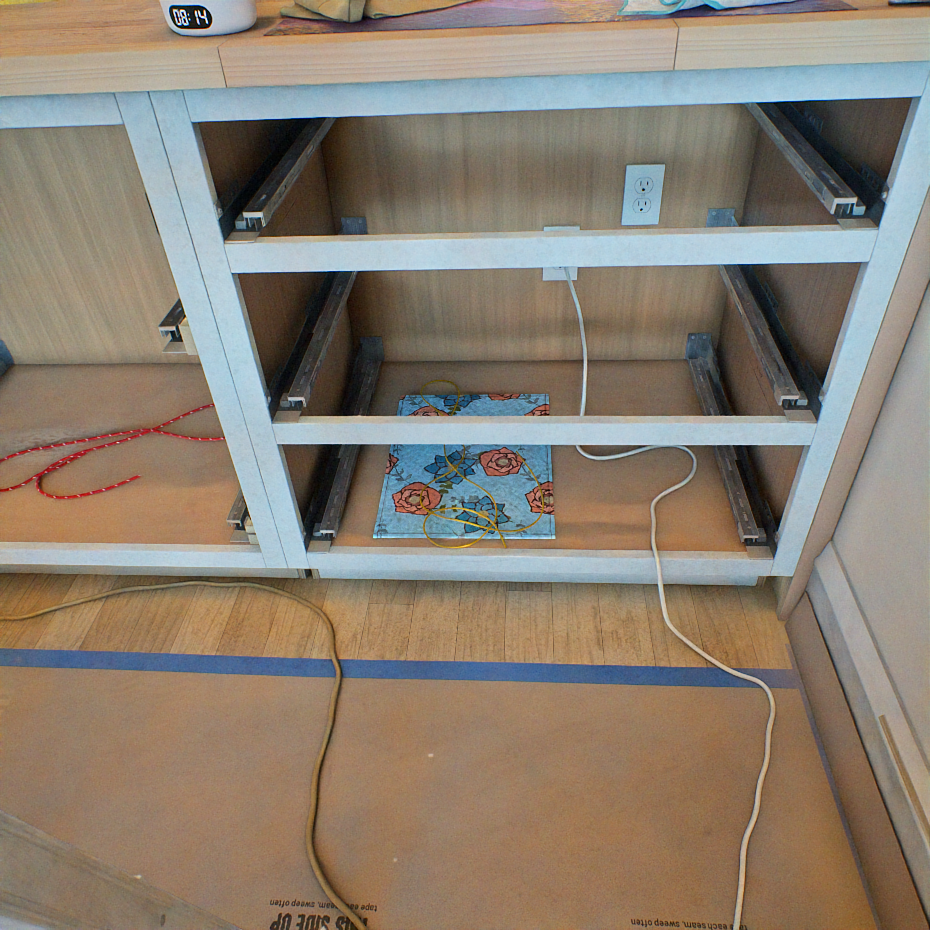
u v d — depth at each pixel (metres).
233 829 1.064
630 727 1.153
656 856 1.007
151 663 1.288
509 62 0.739
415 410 1.552
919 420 0.905
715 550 1.220
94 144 1.438
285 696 1.225
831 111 1.027
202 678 1.260
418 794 1.089
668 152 1.378
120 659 1.298
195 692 1.240
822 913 0.945
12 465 1.486
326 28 0.786
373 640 1.302
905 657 0.936
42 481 1.443
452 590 1.380
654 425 1.042
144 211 1.518
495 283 1.569
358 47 0.739
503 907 0.969
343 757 1.139
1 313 1.697
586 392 1.578
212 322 0.982
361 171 1.438
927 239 0.849
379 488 1.378
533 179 1.426
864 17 0.701
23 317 1.700
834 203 0.864
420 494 1.349
